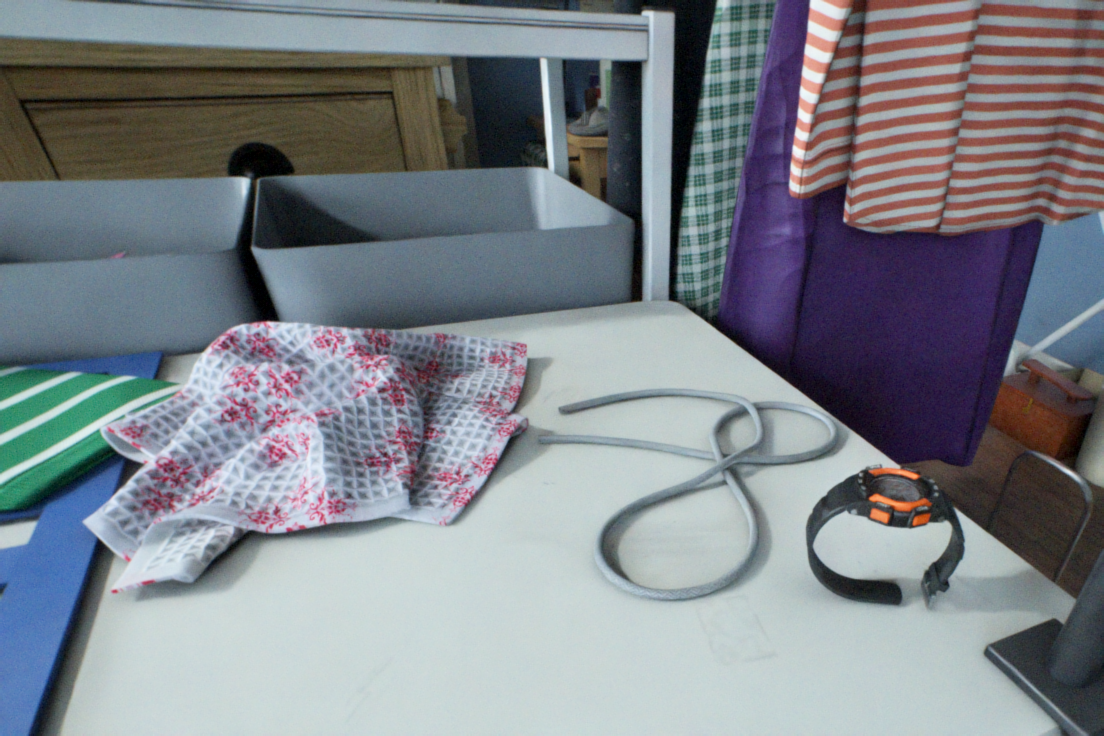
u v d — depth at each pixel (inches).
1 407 18.90
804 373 34.58
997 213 27.58
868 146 23.08
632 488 17.66
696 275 33.54
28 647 12.21
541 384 22.41
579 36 24.40
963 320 36.72
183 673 12.18
